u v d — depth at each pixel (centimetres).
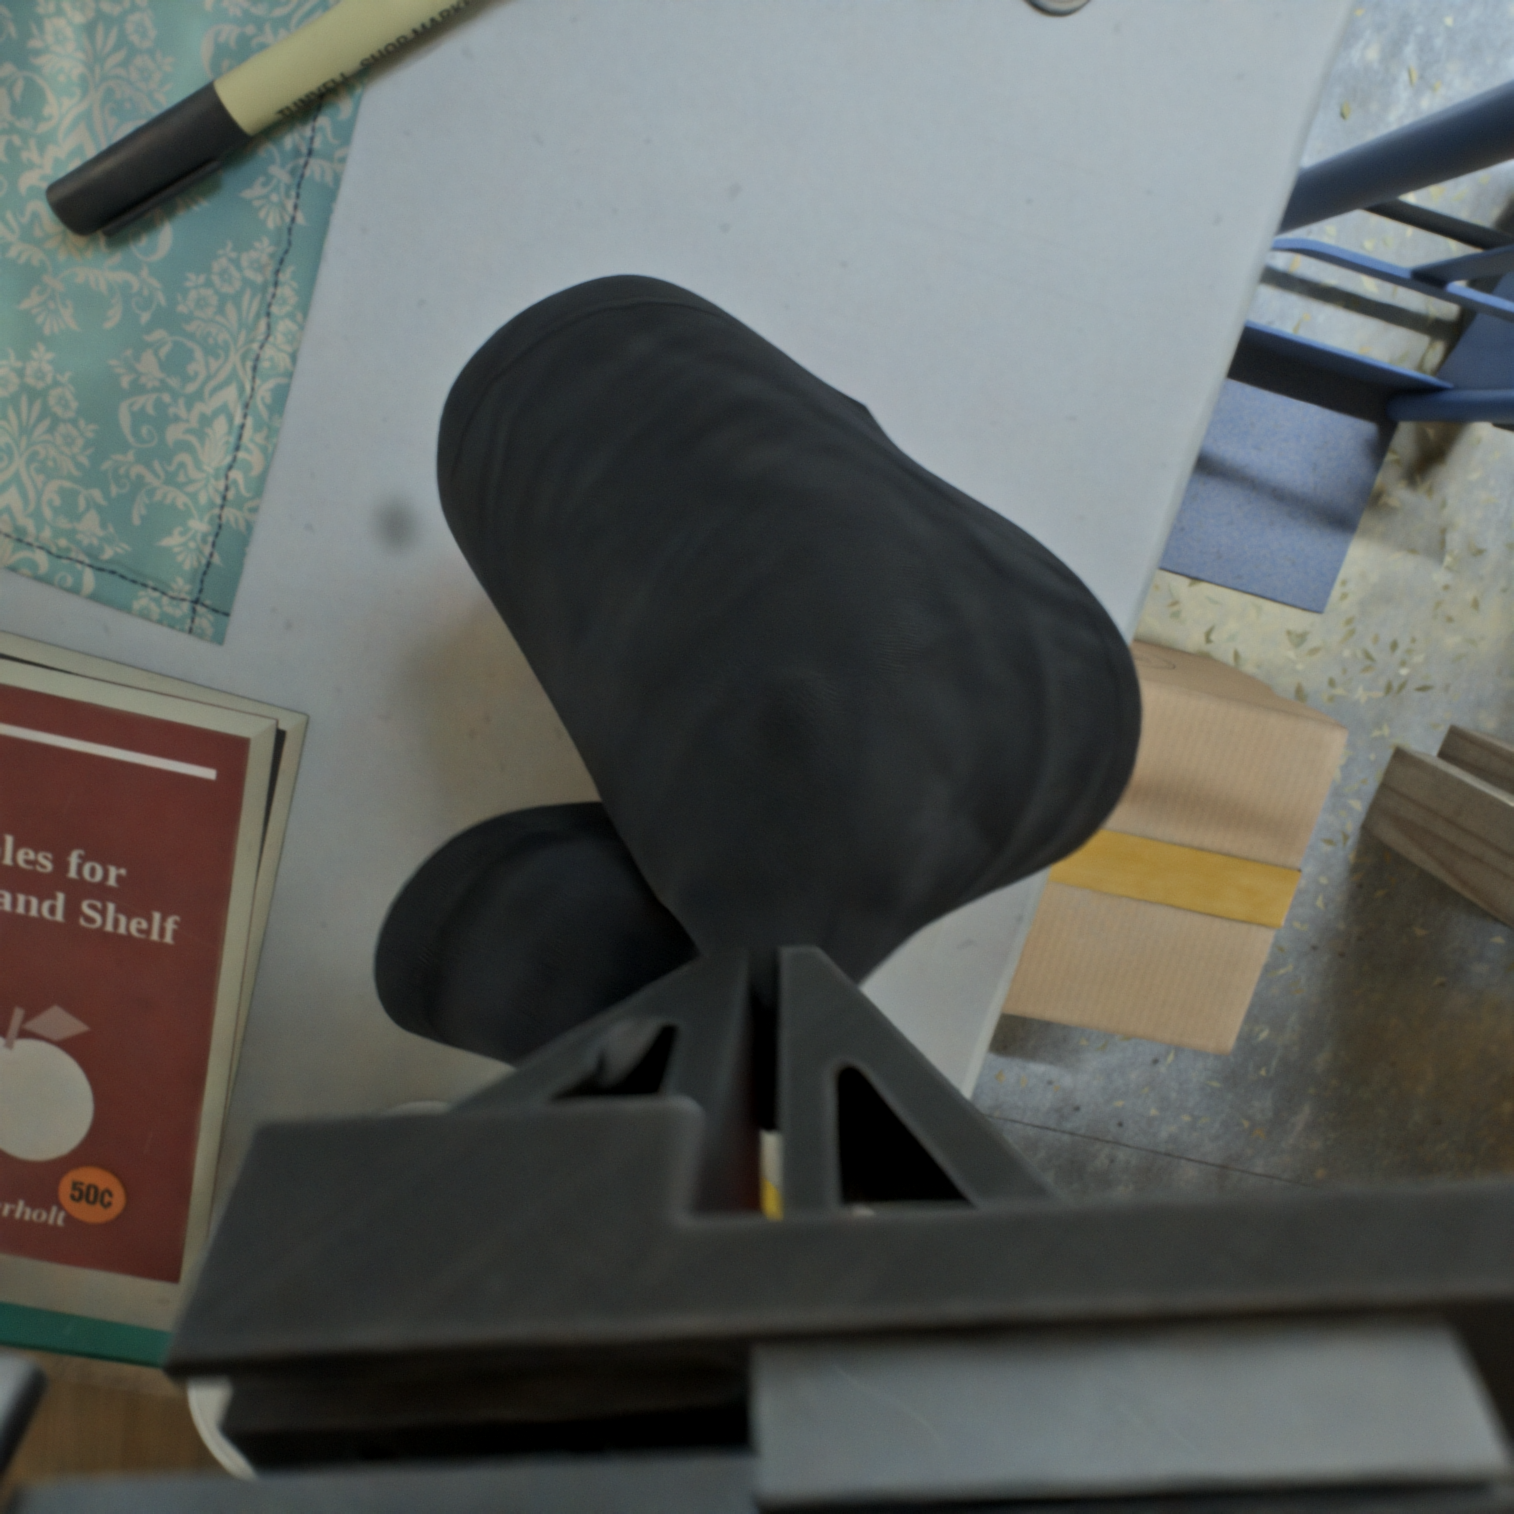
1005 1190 10.1
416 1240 7.4
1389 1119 127.8
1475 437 107.2
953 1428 6.5
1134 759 21.0
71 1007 33.0
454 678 34.8
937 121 31.1
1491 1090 127.3
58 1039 33.2
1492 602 111.6
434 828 36.1
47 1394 49.0
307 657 34.4
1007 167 31.5
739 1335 6.9
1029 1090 124.8
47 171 30.4
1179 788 88.1
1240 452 106.1
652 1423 7.6
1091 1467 6.3
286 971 37.3
